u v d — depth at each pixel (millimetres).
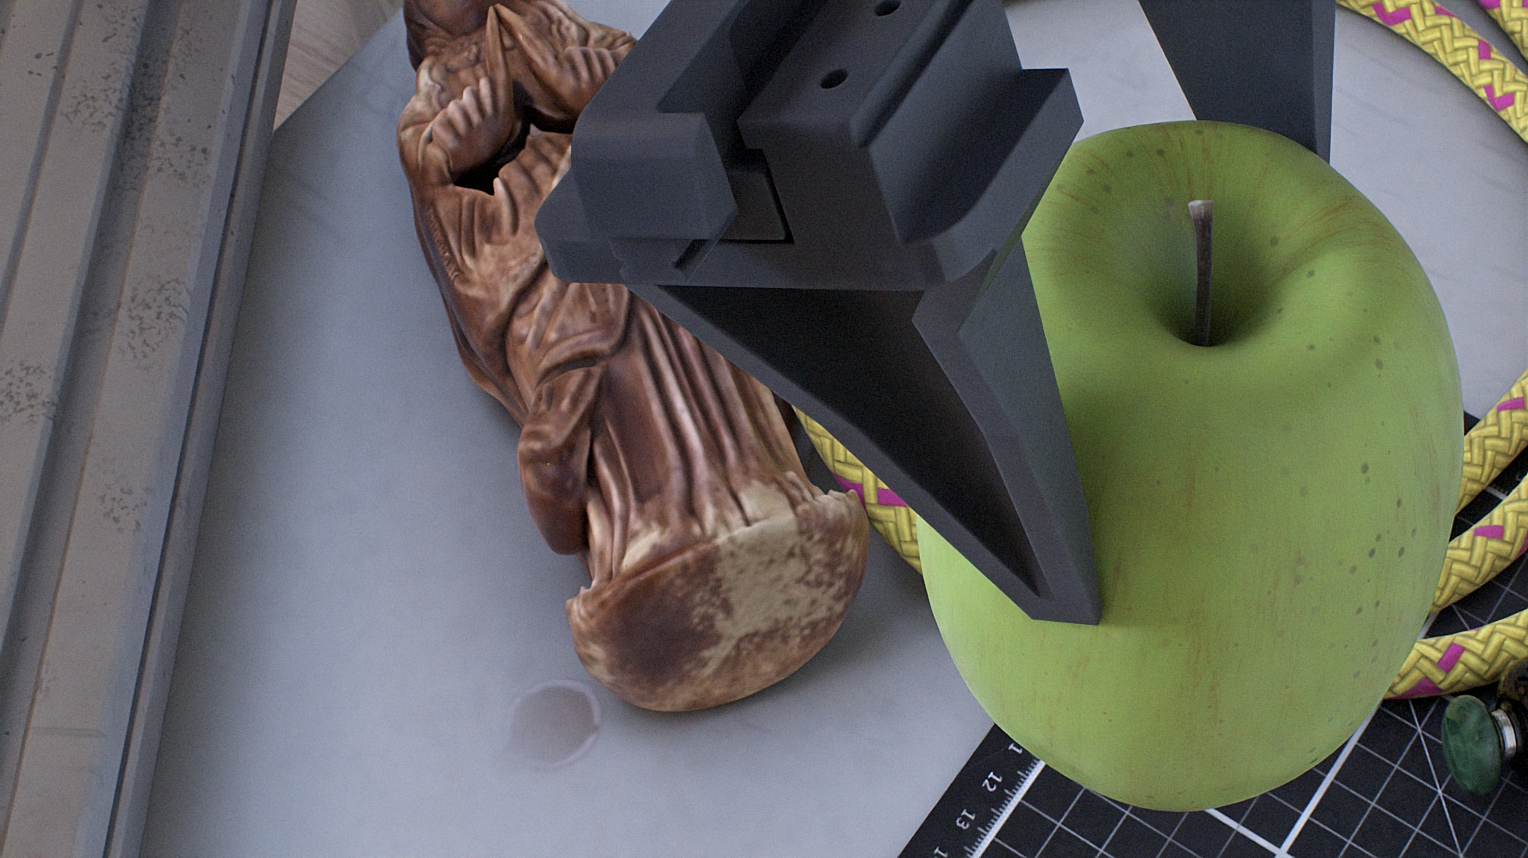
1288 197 439
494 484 726
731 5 358
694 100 352
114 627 648
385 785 676
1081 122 367
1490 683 683
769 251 361
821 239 356
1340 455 417
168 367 691
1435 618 694
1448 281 759
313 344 753
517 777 677
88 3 762
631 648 663
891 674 692
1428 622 694
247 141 770
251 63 766
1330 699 436
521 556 713
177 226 717
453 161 736
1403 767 671
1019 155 357
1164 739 435
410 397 742
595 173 350
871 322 404
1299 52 455
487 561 712
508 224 716
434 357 750
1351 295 427
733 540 655
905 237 350
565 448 680
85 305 710
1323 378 418
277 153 792
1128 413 416
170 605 689
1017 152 356
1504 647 677
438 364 748
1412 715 679
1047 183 371
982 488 416
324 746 682
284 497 724
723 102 356
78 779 626
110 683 641
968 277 361
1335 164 783
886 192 347
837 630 699
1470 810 664
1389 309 426
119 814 652
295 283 765
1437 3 805
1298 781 669
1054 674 434
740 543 656
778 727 684
